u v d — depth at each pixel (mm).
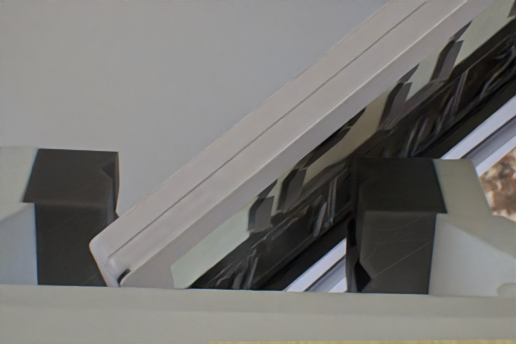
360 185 163
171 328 118
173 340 116
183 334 117
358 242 163
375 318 120
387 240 159
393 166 168
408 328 119
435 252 159
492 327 120
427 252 160
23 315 118
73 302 121
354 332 118
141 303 121
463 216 157
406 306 123
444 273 158
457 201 160
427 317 121
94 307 120
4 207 154
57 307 120
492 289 151
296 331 118
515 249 149
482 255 151
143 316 119
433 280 161
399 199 161
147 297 123
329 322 119
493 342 117
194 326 118
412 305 123
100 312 119
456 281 157
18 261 156
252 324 119
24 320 118
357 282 165
